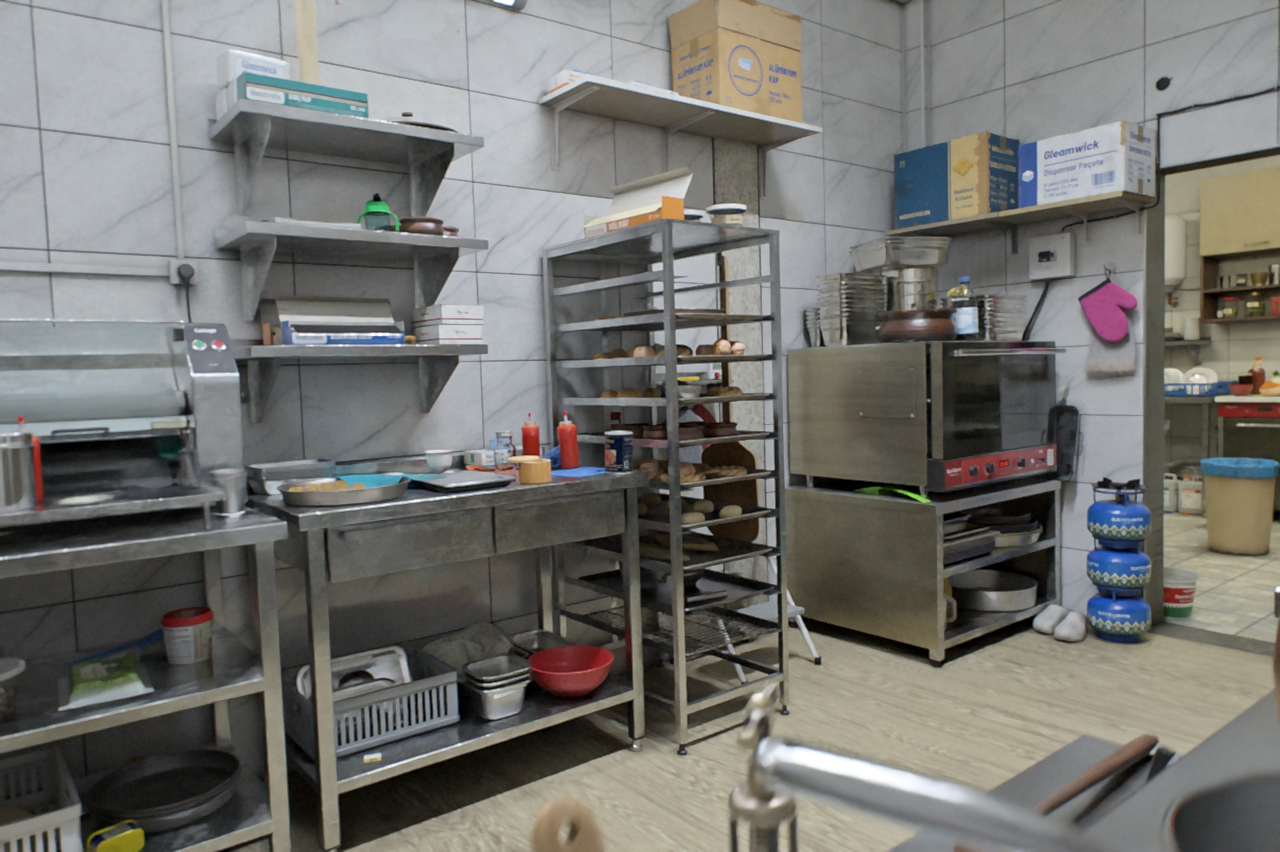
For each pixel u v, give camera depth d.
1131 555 3.522
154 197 2.350
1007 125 4.018
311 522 2.021
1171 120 3.487
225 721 2.418
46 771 2.107
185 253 2.400
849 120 4.127
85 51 2.245
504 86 2.993
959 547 3.422
